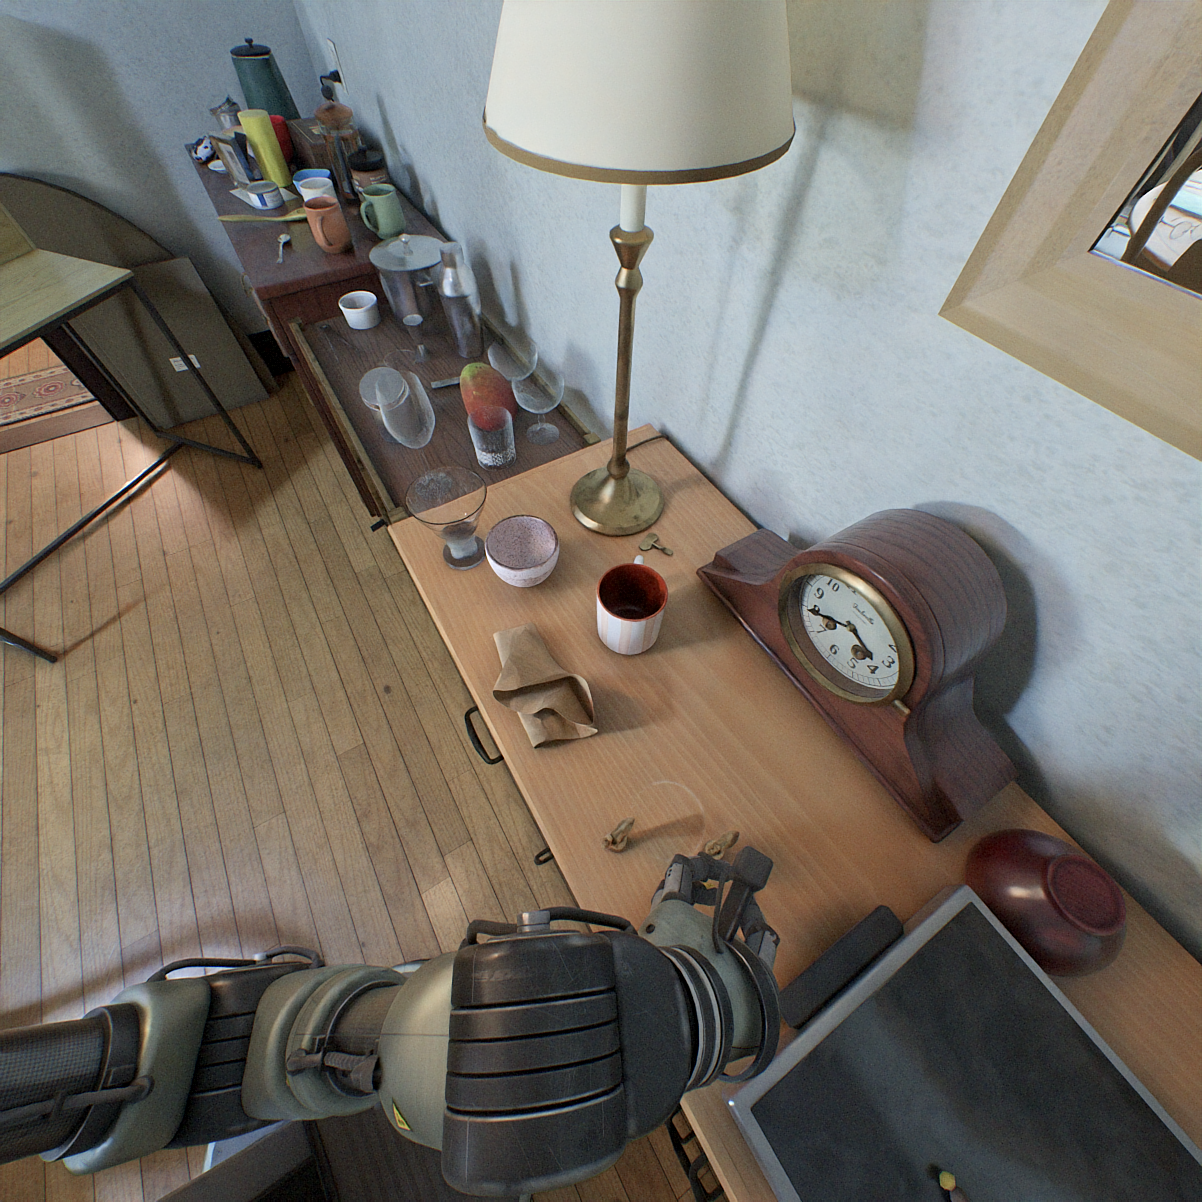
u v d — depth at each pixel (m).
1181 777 0.450
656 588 0.631
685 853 0.529
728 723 0.606
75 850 1.357
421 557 0.734
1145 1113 0.390
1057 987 0.437
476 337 1.179
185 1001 0.353
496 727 0.599
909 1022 0.418
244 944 1.250
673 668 0.644
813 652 0.584
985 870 0.496
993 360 0.436
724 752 0.587
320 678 1.636
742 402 0.716
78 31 1.562
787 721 0.608
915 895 0.511
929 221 0.433
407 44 1.131
